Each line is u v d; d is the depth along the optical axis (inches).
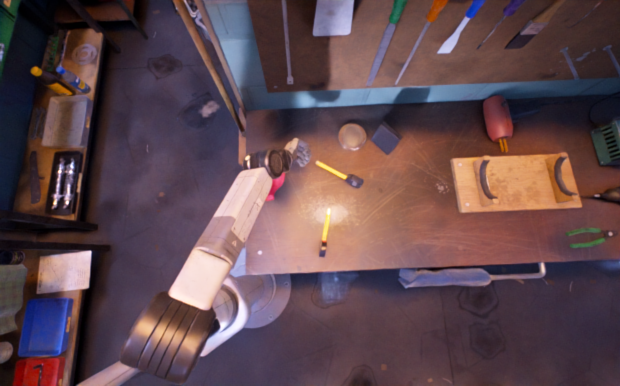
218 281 16.57
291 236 34.55
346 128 37.43
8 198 63.26
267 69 29.68
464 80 33.10
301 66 29.44
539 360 61.93
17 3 51.18
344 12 21.12
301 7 22.43
